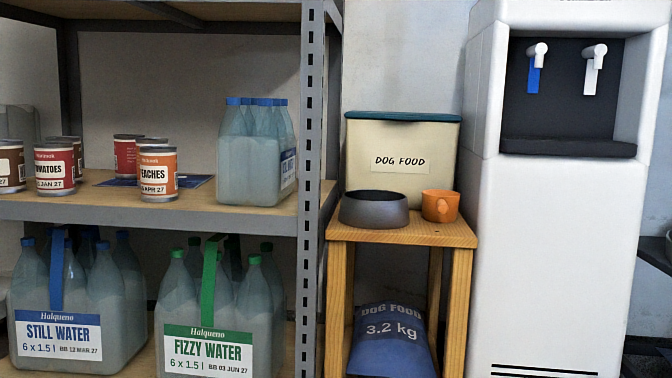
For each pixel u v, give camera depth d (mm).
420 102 1286
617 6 869
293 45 1296
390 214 926
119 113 1376
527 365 996
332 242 924
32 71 1382
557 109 1011
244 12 1153
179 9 1140
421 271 1361
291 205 997
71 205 957
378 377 1030
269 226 922
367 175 1095
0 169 1009
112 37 1342
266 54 1307
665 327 1317
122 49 1345
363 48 1278
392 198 1035
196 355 1038
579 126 1012
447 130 1058
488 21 954
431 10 1246
